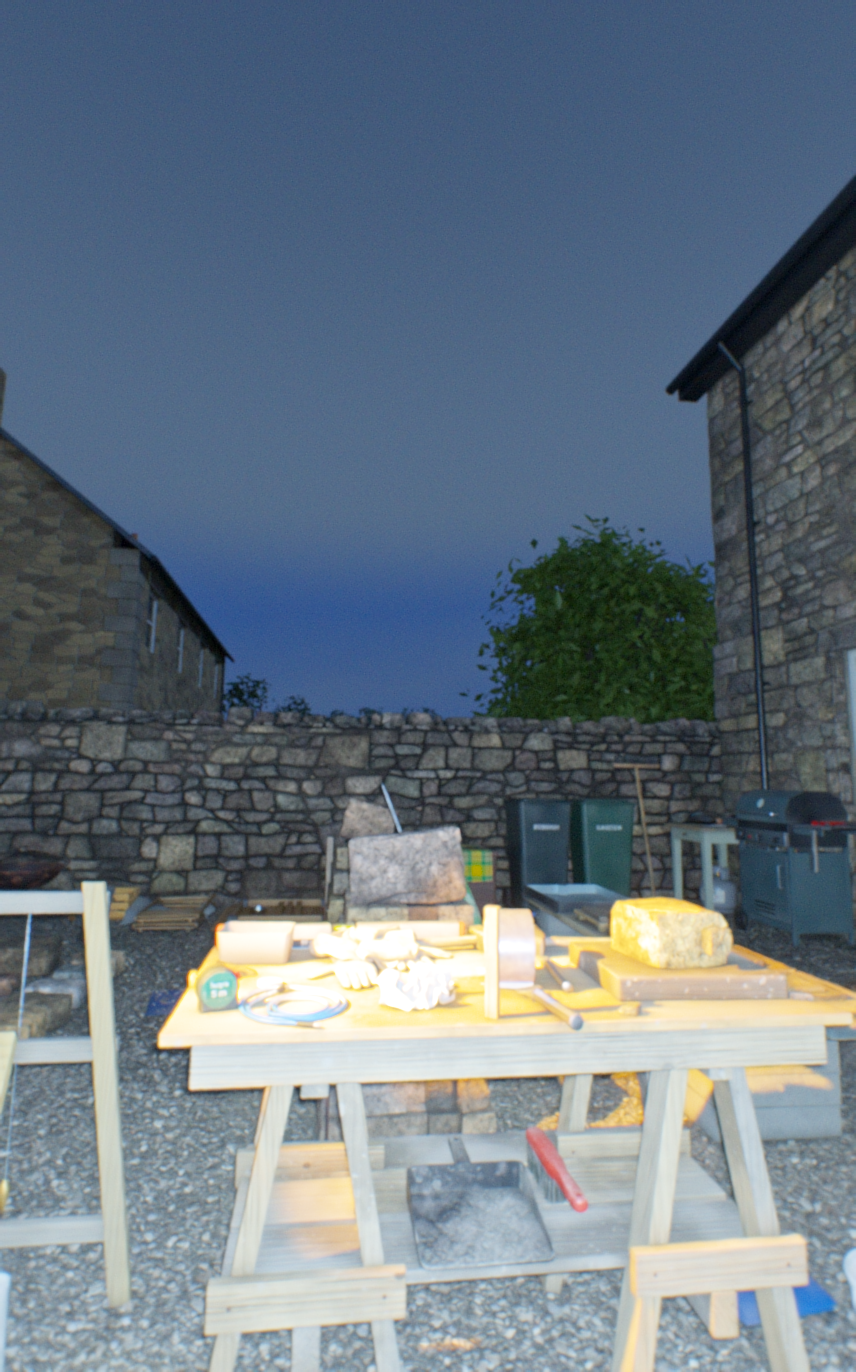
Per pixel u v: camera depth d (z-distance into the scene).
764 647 6.270
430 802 6.471
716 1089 1.342
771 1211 1.266
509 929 1.384
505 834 6.525
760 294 5.966
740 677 6.609
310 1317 1.125
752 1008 1.293
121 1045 2.963
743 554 6.660
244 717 6.378
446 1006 1.277
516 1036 1.198
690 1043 1.236
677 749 6.851
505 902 6.173
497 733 6.641
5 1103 2.429
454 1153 1.506
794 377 6.037
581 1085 1.641
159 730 6.267
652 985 1.325
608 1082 2.674
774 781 6.079
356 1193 1.180
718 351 6.754
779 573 6.088
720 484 7.124
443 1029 1.174
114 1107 1.564
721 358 6.737
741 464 6.715
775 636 6.119
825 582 5.568
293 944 1.679
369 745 6.533
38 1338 1.418
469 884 5.789
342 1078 1.152
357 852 2.267
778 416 6.186
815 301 5.790
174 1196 1.910
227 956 1.531
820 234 5.303
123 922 5.385
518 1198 1.434
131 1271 1.617
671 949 1.390
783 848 5.066
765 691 6.286
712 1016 1.246
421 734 6.546
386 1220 1.376
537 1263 1.253
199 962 4.267
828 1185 1.996
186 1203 1.880
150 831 6.105
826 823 4.877
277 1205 1.403
